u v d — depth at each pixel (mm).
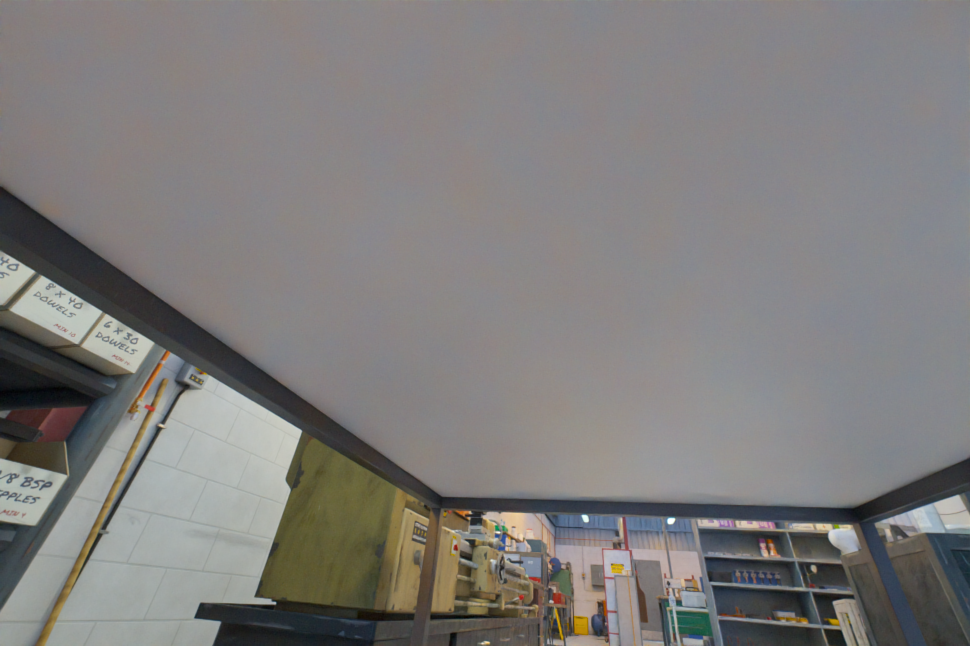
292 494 1676
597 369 584
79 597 1571
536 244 391
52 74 290
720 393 616
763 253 379
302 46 263
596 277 424
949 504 1774
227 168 346
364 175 341
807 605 4042
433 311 496
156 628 1821
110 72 286
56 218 411
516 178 333
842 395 593
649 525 13566
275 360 636
